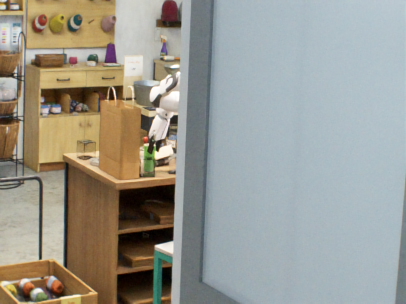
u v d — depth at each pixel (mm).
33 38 9049
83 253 4972
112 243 4669
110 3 9470
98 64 9207
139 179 4654
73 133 9039
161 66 9762
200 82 2818
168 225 4824
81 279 5011
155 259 4329
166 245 4340
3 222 7288
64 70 8876
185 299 2947
